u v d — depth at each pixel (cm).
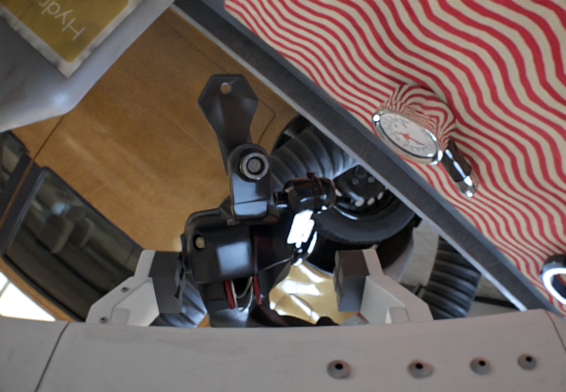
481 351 11.8
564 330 12.2
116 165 156.7
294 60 38.0
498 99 25.6
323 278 170.6
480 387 10.7
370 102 36.0
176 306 16.3
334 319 173.6
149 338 11.9
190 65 166.8
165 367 11.2
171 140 161.1
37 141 150.7
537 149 26.7
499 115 26.7
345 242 181.6
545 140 25.4
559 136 24.2
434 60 26.6
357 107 38.0
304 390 10.8
